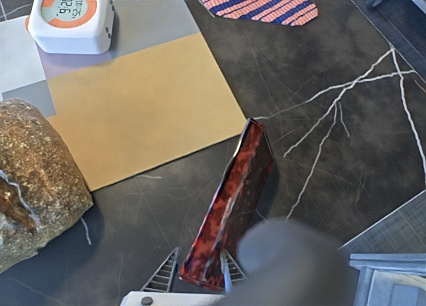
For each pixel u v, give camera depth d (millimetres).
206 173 351
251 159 292
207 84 389
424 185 365
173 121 368
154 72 390
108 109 367
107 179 337
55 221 271
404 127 392
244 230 322
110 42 402
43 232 268
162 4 432
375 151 377
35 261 306
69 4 374
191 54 404
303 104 393
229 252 294
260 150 308
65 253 311
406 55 1379
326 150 372
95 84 378
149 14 424
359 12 458
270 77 405
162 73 391
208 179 349
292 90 400
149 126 363
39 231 265
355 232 339
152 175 346
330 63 420
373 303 858
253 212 335
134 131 360
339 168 365
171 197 339
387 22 1443
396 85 415
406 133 389
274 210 342
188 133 363
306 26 441
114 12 421
